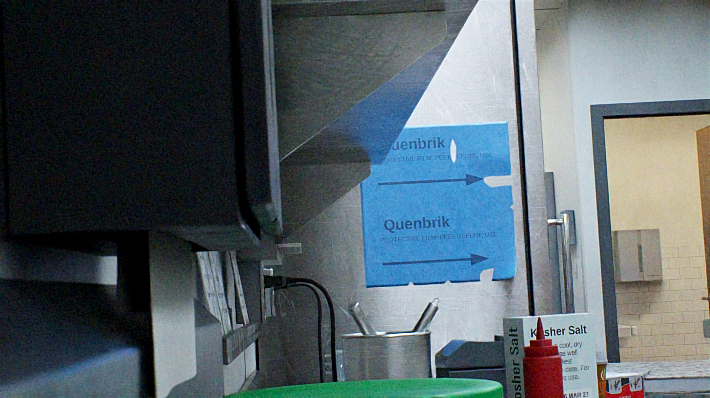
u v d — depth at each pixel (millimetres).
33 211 558
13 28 564
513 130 3316
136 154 562
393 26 1221
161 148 562
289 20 1218
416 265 3281
